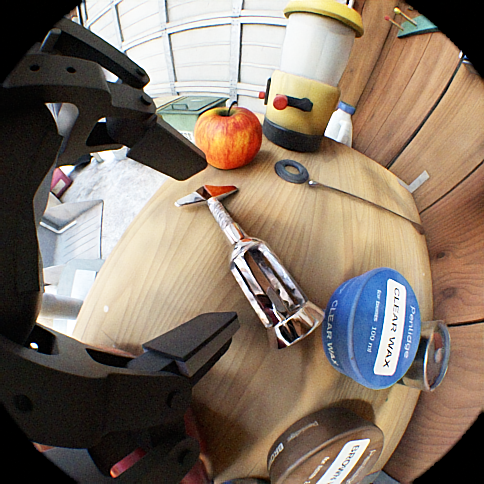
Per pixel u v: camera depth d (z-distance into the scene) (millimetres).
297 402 76
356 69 421
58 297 287
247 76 714
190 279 112
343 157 206
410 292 79
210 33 446
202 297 107
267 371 87
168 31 401
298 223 140
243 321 102
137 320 95
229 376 85
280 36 405
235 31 412
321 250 130
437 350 54
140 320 95
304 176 162
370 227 147
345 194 159
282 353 93
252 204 145
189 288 109
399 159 247
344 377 83
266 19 310
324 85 103
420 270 128
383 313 73
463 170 75
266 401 77
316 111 133
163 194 145
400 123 233
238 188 153
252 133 119
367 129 449
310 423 60
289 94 124
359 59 358
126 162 1190
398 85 205
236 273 101
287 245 129
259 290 81
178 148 56
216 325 52
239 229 108
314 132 161
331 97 115
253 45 498
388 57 206
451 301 82
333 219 146
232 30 408
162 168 65
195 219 134
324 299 112
